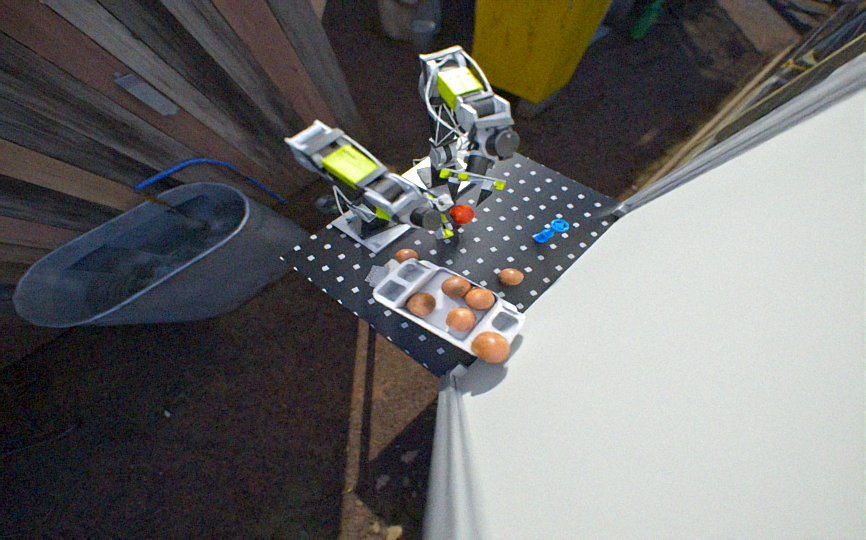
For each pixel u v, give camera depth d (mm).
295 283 1622
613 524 136
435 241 763
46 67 784
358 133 1842
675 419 158
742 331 174
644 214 613
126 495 1218
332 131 385
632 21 2736
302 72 1282
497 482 226
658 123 2156
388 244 749
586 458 181
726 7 2840
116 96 926
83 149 972
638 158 2011
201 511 1195
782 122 420
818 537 89
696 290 244
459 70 440
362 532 1167
